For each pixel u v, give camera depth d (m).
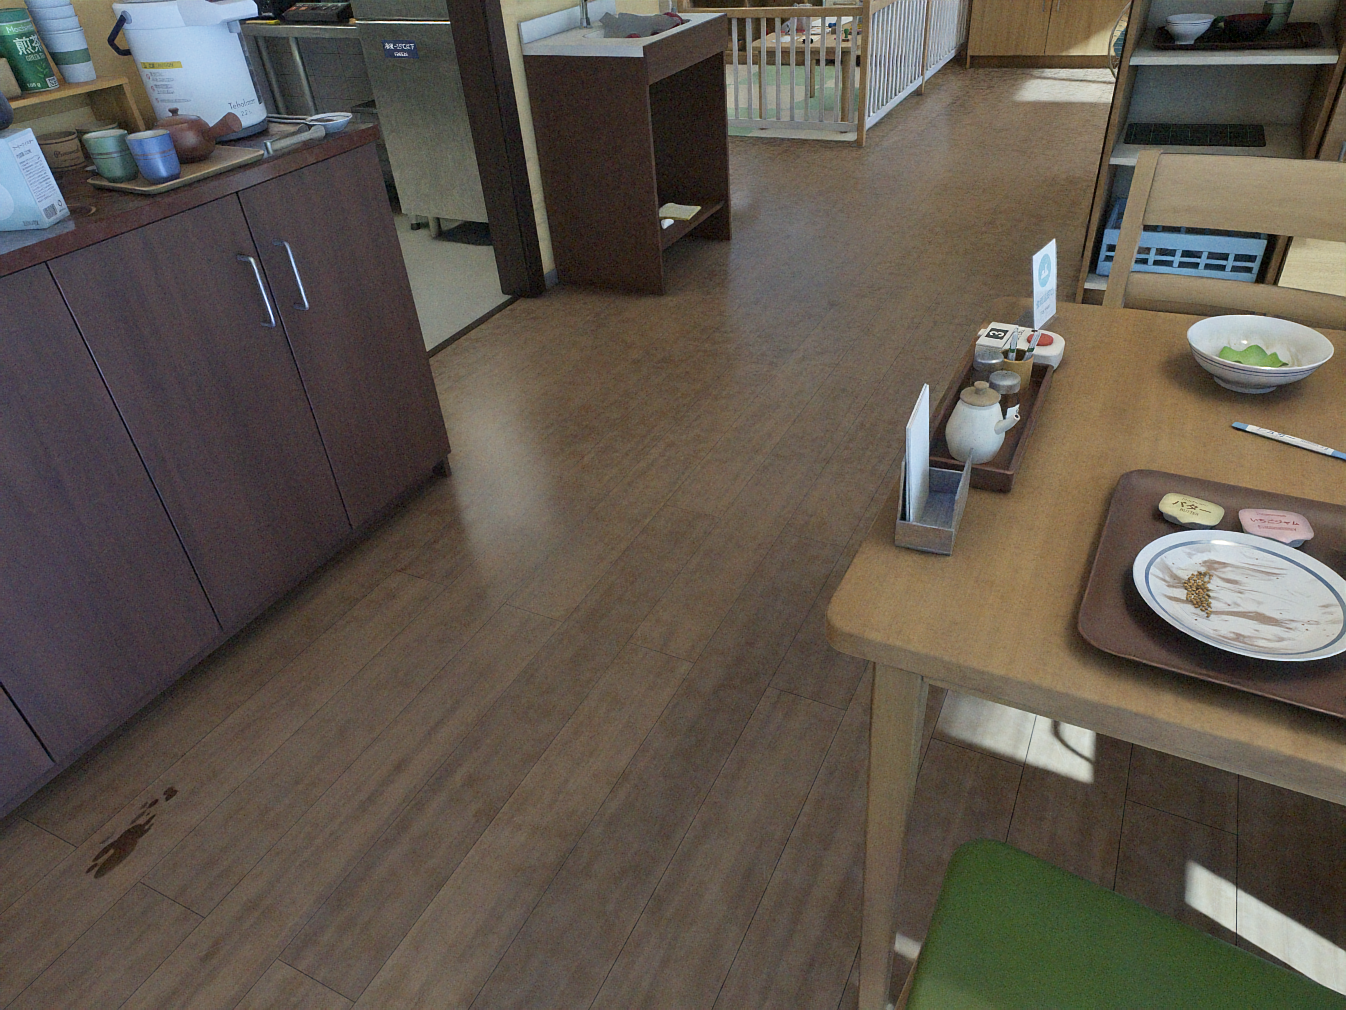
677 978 1.280
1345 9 2.456
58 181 1.672
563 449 2.459
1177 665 0.721
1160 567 0.798
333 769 1.625
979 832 1.432
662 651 1.804
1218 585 0.781
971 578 0.830
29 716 1.530
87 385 1.499
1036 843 1.411
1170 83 2.882
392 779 1.597
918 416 0.837
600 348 2.958
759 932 1.325
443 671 1.803
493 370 2.881
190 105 1.797
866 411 2.509
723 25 3.241
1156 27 2.824
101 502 1.560
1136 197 1.592
